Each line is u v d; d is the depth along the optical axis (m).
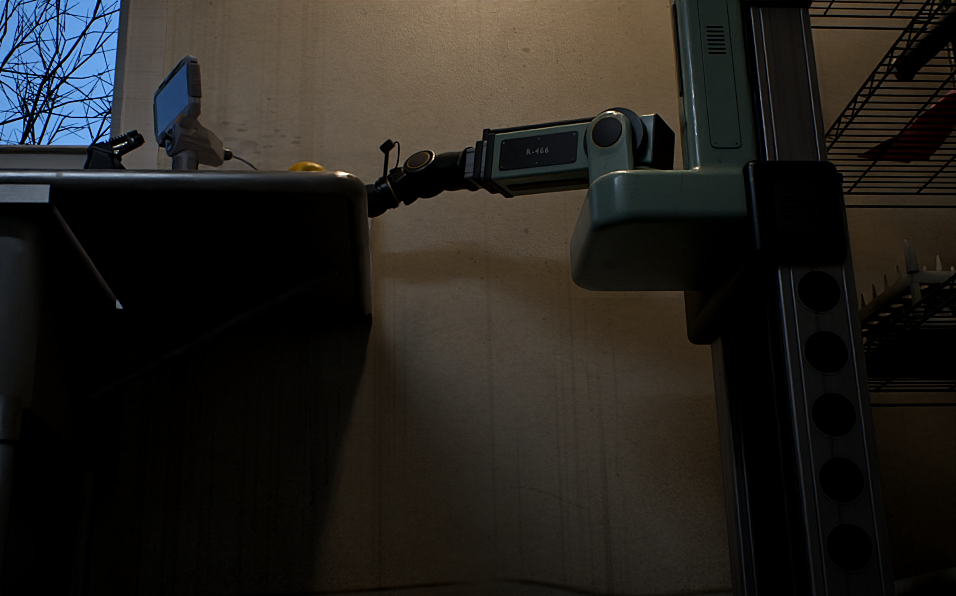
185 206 1.838
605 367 2.422
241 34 2.597
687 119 1.939
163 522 2.259
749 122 1.930
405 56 2.611
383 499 2.304
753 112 1.947
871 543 1.720
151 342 2.367
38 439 1.901
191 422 2.323
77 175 1.763
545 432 2.370
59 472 2.160
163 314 2.330
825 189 1.872
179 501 2.274
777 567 2.051
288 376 2.366
